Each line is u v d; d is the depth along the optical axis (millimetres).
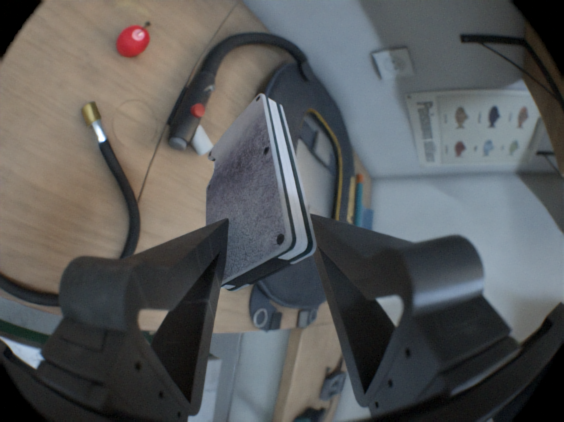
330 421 710
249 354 582
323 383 619
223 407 557
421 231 842
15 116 112
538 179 565
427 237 821
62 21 123
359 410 706
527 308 479
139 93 230
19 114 115
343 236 73
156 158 256
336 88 585
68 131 167
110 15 173
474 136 575
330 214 619
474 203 740
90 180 192
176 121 253
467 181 779
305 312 507
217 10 316
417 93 515
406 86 509
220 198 122
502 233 638
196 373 60
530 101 336
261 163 102
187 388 56
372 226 965
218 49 295
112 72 197
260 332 589
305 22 407
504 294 566
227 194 117
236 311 354
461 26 283
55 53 132
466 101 468
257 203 96
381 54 431
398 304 802
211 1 302
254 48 398
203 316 74
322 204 582
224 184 123
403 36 374
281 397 476
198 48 294
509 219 631
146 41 202
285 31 439
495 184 699
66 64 148
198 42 293
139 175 239
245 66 379
